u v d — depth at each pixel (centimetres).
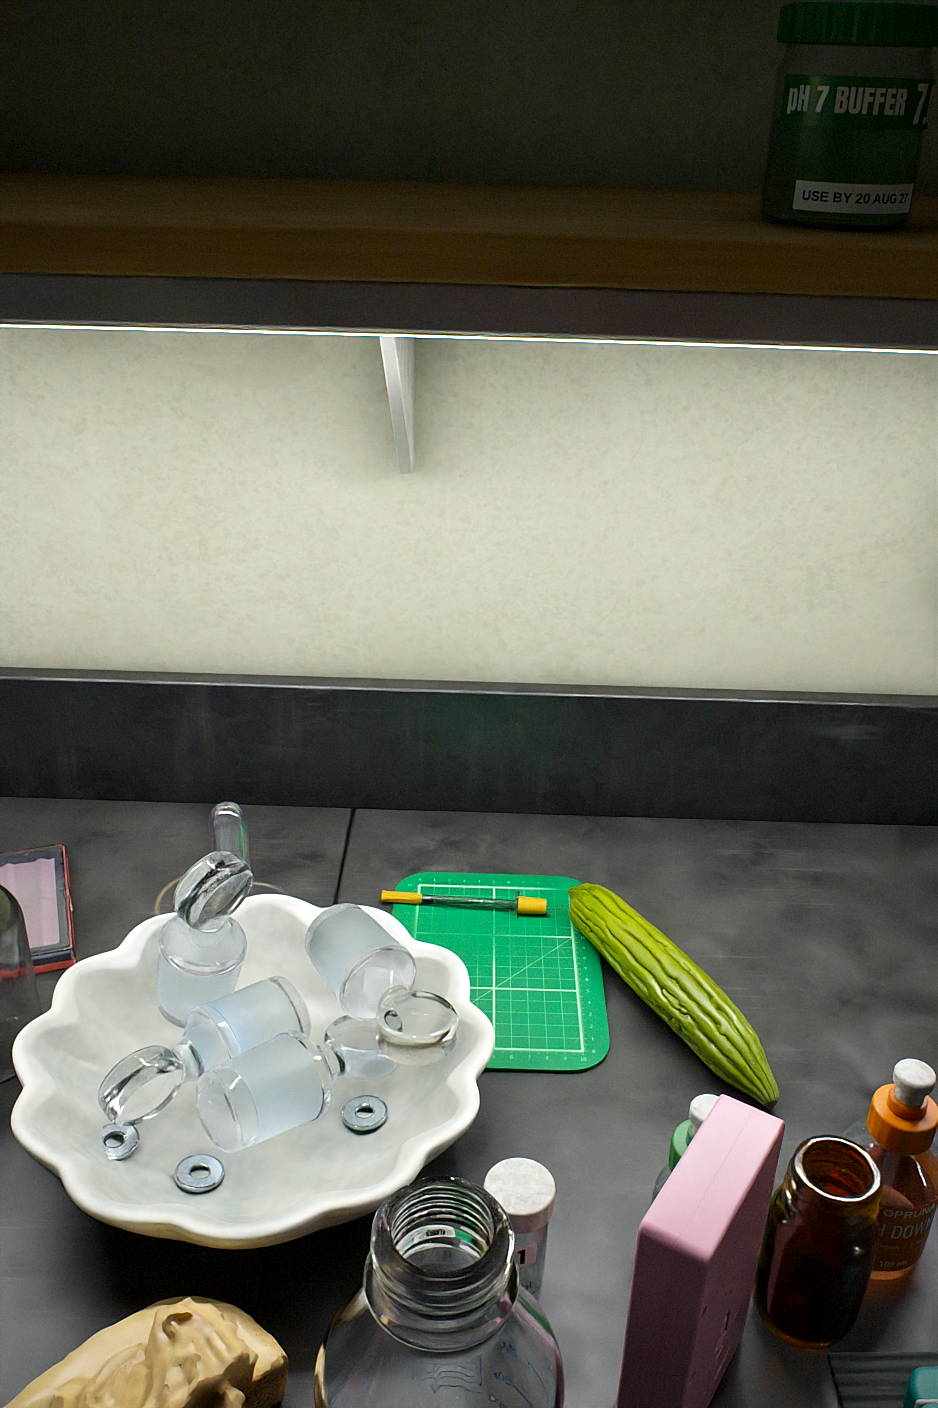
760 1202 46.6
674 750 86.9
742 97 68.8
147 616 85.0
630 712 85.5
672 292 52.5
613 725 86.0
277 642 85.8
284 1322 52.9
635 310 52.9
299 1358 51.5
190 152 70.7
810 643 85.0
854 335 53.2
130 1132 59.2
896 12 49.1
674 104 69.0
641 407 77.3
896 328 53.0
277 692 85.3
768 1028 70.0
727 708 85.2
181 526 81.8
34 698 85.9
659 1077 66.4
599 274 50.9
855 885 82.5
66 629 85.6
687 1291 42.0
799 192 53.3
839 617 84.0
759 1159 44.8
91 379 77.2
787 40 51.9
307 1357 51.5
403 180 70.4
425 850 85.0
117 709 86.2
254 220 51.6
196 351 76.2
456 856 84.5
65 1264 55.2
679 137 69.8
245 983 68.9
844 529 80.9
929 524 80.6
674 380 76.5
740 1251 45.8
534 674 86.6
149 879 81.2
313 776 88.5
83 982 64.3
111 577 83.7
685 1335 43.0
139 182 66.0
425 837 86.4
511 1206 50.4
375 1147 59.5
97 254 51.0
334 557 82.6
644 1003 71.7
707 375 76.3
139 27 67.7
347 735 86.8
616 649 85.5
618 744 86.7
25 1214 57.5
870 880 83.1
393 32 67.6
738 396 76.9
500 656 85.9
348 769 88.2
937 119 69.1
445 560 82.6
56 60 68.6
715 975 74.0
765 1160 44.9
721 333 53.2
